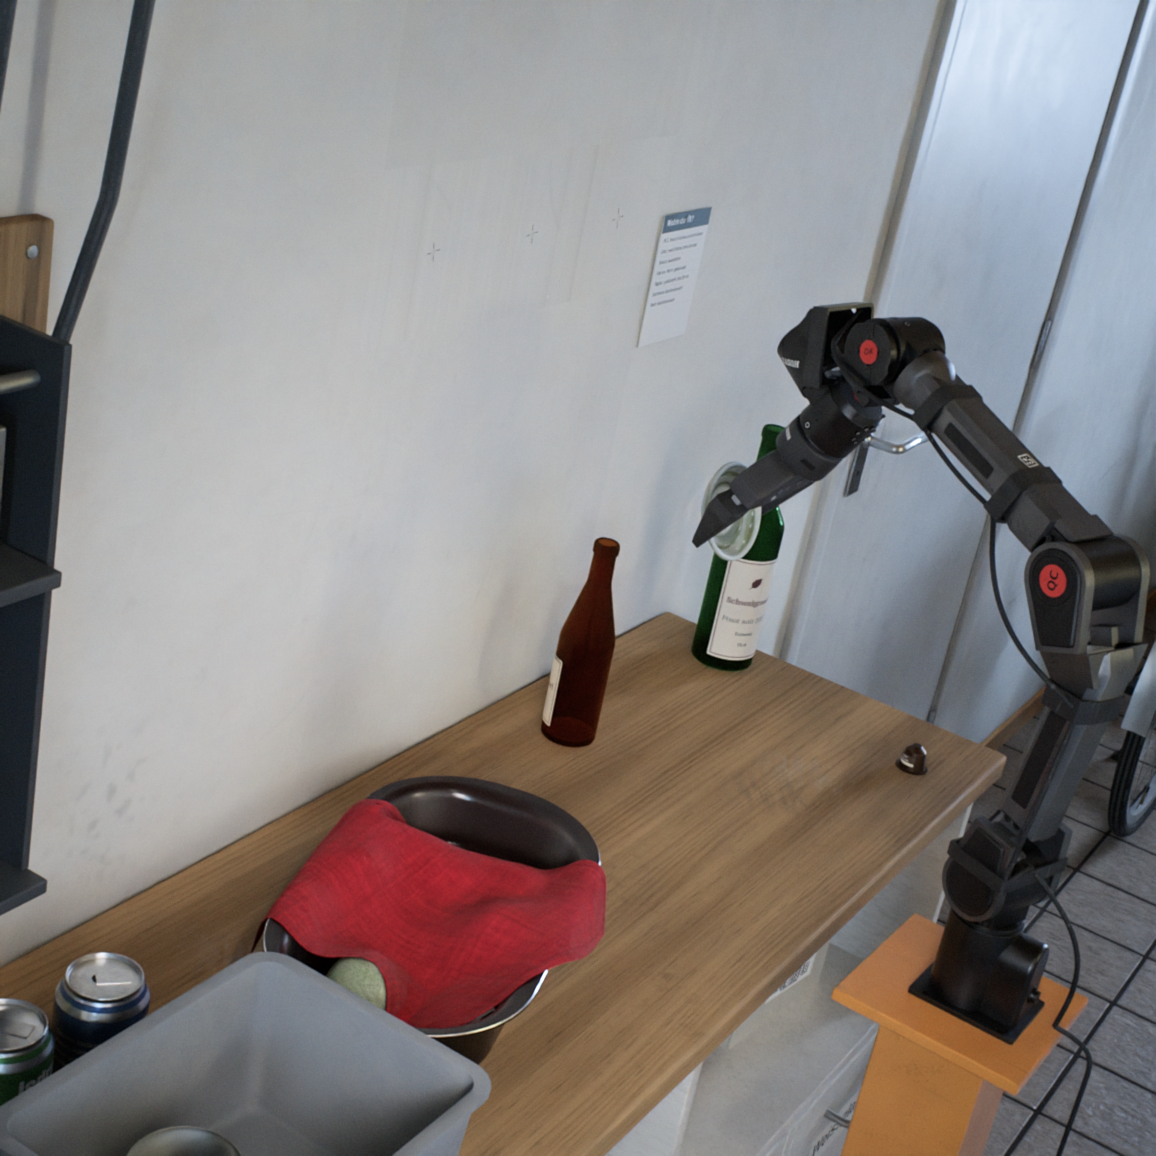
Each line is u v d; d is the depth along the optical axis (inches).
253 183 56.89
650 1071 61.13
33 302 50.01
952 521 132.63
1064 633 59.41
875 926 91.73
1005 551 147.59
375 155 61.44
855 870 75.00
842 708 88.20
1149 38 129.76
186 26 52.20
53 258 51.14
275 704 68.21
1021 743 170.76
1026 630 163.29
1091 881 150.22
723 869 73.23
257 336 59.68
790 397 98.88
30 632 51.34
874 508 117.25
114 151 45.73
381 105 60.76
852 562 117.46
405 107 61.86
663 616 94.03
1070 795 62.46
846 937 92.76
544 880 65.74
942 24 97.55
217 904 65.13
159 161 53.20
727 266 86.71
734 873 73.11
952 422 63.07
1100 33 120.60
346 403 65.11
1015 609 157.20
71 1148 49.28
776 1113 80.55
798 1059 84.25
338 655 70.60
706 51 77.64
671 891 71.12
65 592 56.45
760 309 91.57
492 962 61.60
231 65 54.25
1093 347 147.47
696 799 77.84
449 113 64.05
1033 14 108.96
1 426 48.02
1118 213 139.40
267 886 66.64
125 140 45.66
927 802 81.29
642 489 87.71
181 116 53.29
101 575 57.54
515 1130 57.37
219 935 63.55
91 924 62.85
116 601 58.59
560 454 79.64
